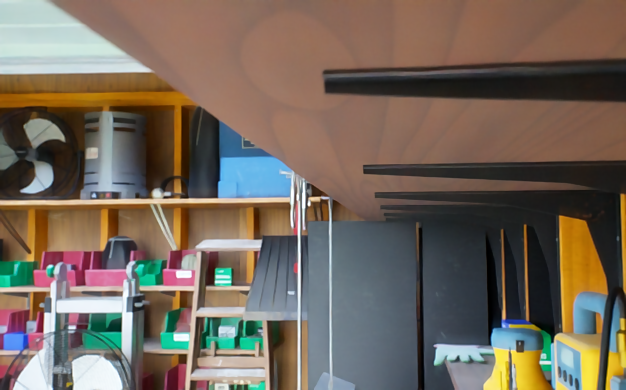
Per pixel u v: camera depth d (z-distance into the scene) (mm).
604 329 716
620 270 1093
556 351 888
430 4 240
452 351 1742
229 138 3280
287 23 260
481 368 1546
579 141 570
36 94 3804
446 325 2615
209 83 357
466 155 658
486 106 420
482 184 989
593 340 837
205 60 312
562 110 435
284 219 3772
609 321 716
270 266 3092
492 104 414
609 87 328
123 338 3157
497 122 475
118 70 2907
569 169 723
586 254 1485
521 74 328
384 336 2638
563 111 439
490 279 2690
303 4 239
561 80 330
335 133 517
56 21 1710
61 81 3942
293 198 944
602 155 667
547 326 1875
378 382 2631
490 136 538
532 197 1123
